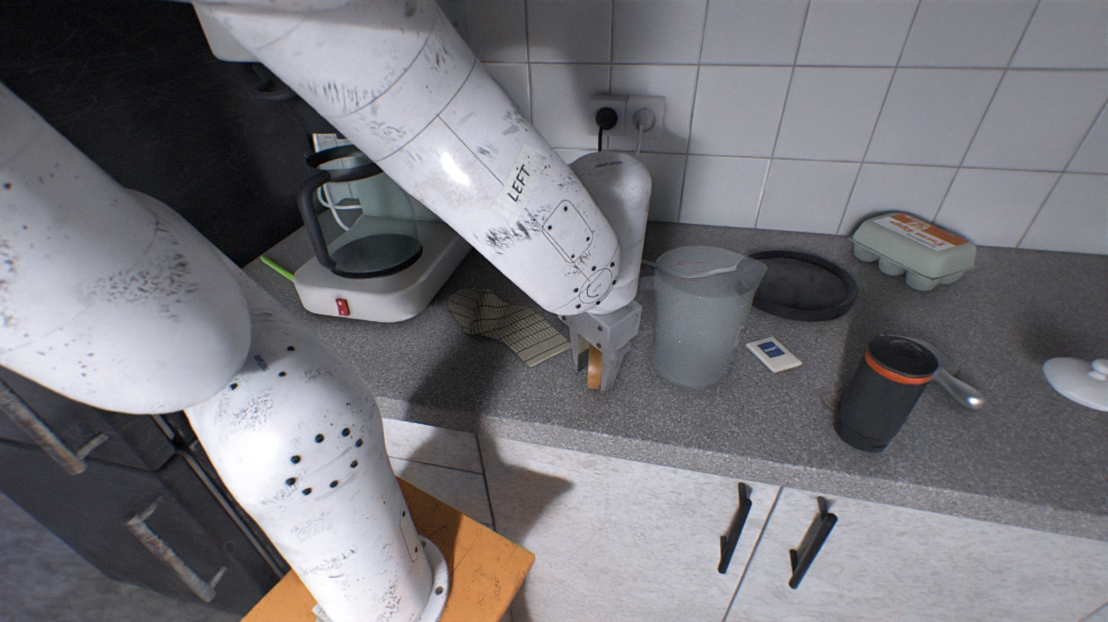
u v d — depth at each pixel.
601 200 0.381
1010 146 0.779
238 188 0.882
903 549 0.614
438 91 0.243
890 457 0.518
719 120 0.854
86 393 0.211
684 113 0.860
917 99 0.770
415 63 0.229
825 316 0.704
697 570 0.756
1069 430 0.541
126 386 0.213
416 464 0.758
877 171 0.845
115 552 1.125
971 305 0.733
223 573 0.995
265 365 0.290
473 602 0.475
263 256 0.916
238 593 1.096
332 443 0.286
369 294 0.691
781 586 0.729
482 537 0.529
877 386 0.476
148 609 1.272
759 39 0.770
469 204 0.268
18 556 1.397
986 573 0.605
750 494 0.618
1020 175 0.800
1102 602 0.589
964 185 0.827
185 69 0.763
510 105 0.269
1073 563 0.560
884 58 0.748
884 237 0.787
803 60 0.774
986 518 0.494
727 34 0.776
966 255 0.737
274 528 0.313
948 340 0.670
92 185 0.191
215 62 0.811
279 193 0.977
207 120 0.809
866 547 0.628
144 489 0.847
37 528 1.467
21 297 0.175
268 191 0.949
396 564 0.397
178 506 0.858
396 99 0.234
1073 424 0.547
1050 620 0.632
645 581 0.814
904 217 0.821
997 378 0.608
